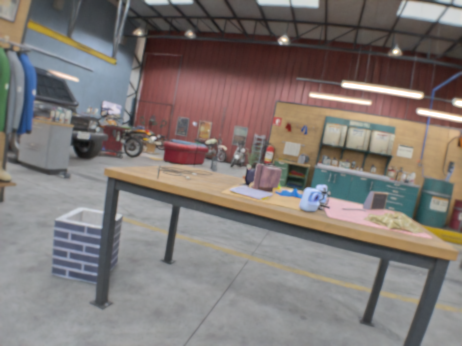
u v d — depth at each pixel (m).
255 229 3.395
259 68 13.447
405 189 4.887
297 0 9.722
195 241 2.637
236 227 3.333
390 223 1.111
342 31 11.324
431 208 4.745
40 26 4.734
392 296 2.144
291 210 1.144
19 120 2.068
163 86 15.210
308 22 10.776
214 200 1.177
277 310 1.712
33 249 1.811
